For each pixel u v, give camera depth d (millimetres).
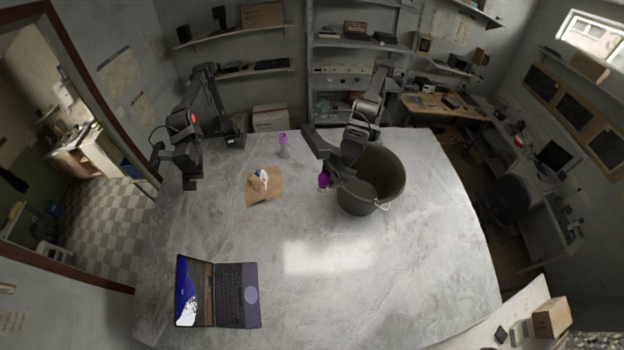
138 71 1067
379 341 540
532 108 1263
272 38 1530
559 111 826
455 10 1115
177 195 961
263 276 723
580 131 611
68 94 1187
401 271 708
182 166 454
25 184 1020
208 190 979
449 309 568
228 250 788
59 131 1569
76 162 1695
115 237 1606
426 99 1702
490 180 1984
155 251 759
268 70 1545
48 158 1408
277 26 1239
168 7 1051
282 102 2081
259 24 1232
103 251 1470
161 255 750
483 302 542
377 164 877
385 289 670
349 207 817
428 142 1169
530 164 1169
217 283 686
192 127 434
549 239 1044
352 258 761
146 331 508
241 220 876
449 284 638
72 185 2103
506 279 1181
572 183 787
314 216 884
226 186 993
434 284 651
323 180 542
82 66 523
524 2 697
